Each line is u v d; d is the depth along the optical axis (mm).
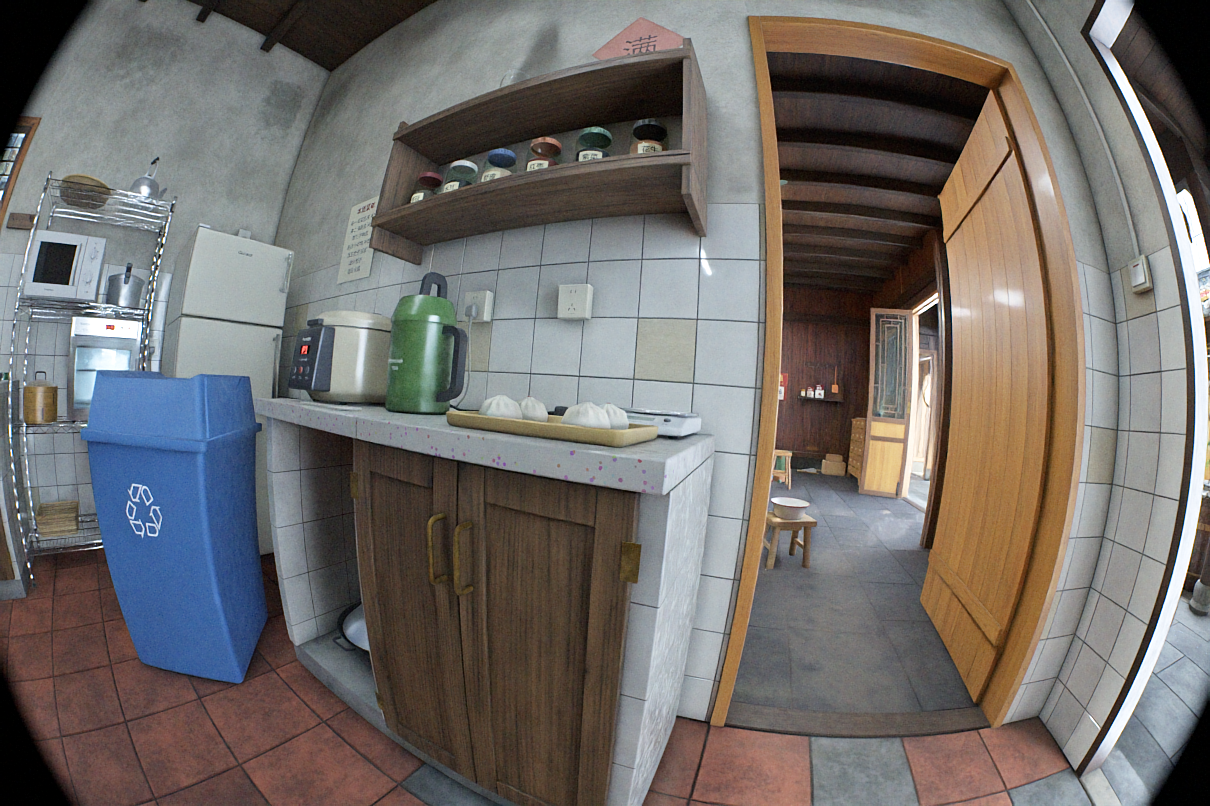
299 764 533
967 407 1343
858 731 818
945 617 1215
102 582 609
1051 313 690
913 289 3978
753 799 653
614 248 1051
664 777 751
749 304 932
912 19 669
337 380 866
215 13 718
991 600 878
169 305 1165
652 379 1018
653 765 705
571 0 1105
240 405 902
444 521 586
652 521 495
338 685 809
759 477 916
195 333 1058
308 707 736
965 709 749
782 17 830
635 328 1033
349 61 1695
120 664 393
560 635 526
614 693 491
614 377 1054
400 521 633
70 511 586
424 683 635
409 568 629
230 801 313
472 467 563
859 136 2314
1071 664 491
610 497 491
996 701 656
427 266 1292
